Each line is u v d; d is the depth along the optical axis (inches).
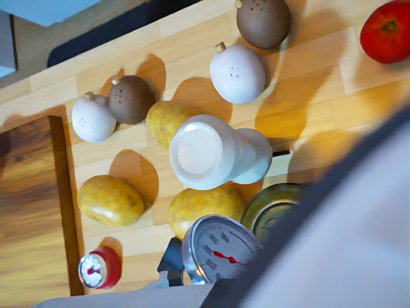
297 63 20.55
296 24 20.68
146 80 25.18
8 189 29.18
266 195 17.56
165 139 21.00
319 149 19.80
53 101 29.13
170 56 24.39
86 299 8.63
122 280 25.31
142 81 23.64
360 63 19.08
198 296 8.29
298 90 20.46
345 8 19.54
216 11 22.99
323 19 20.03
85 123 24.41
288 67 20.77
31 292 27.47
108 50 26.82
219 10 22.90
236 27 22.33
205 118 15.31
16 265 28.34
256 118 21.49
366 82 18.91
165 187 24.10
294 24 20.73
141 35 25.54
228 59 19.78
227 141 14.81
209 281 10.04
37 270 27.31
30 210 27.96
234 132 15.53
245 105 21.84
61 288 26.16
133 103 23.10
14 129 29.20
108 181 23.66
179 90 23.95
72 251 26.66
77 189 27.57
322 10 20.07
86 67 27.72
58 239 26.52
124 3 73.46
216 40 22.90
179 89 23.96
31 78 30.38
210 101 22.90
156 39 24.95
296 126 20.42
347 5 19.51
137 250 24.87
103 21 75.74
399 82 18.24
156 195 24.39
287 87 20.75
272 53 21.23
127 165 25.58
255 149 18.03
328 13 19.92
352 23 19.35
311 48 20.24
